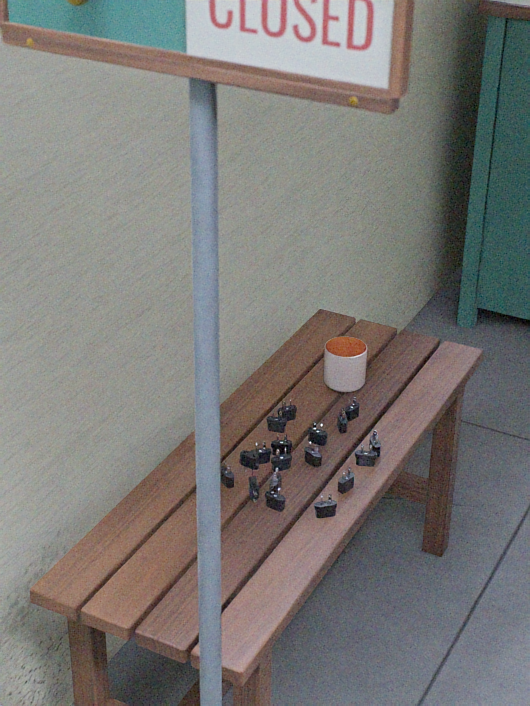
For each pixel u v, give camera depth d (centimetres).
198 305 129.4
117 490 222.9
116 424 216.7
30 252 181.8
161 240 215.1
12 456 190.6
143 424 225.5
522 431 304.6
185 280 226.4
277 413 225.2
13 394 186.8
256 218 246.5
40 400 193.7
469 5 330.3
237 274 245.0
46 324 190.0
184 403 238.1
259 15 110.3
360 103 107.9
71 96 181.5
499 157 322.0
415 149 320.2
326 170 271.9
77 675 202.2
